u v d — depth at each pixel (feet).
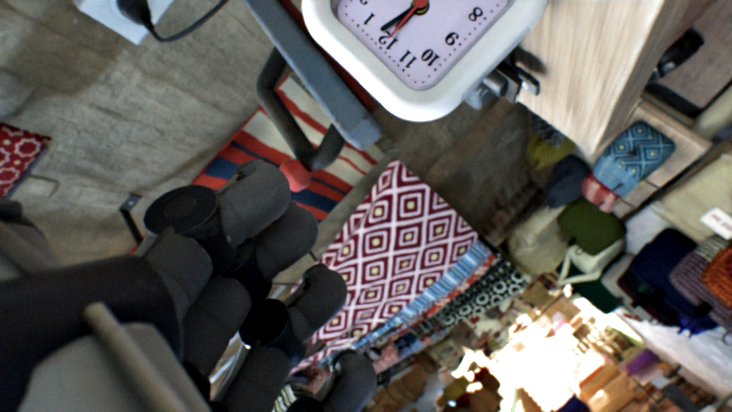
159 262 0.230
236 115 2.657
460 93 0.556
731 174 2.837
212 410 0.299
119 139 2.257
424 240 3.068
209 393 0.288
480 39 0.553
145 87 2.124
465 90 0.557
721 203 3.252
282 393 4.038
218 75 2.356
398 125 4.116
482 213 9.776
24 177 1.781
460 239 3.203
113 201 2.529
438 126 4.724
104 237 2.705
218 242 0.265
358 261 2.997
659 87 5.377
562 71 0.757
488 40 0.547
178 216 0.253
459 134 5.376
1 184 1.727
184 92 2.289
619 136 3.206
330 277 0.365
